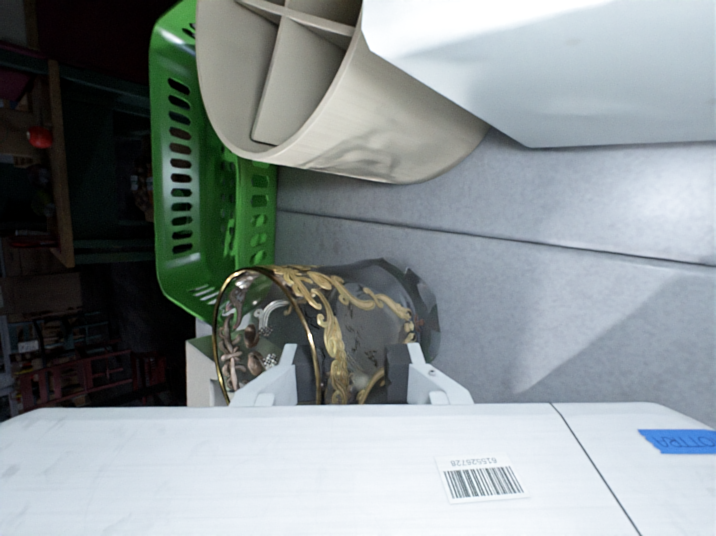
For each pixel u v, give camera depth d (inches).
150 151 104.47
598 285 5.69
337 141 4.77
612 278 5.55
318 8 5.22
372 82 4.13
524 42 2.19
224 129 5.90
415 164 6.37
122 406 179.79
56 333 240.48
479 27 2.12
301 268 5.95
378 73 4.09
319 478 2.99
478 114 3.88
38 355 148.07
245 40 6.63
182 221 75.01
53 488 2.89
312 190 10.28
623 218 5.39
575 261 5.88
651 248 5.19
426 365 5.09
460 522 2.65
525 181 6.29
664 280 5.13
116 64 55.14
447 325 7.65
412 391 5.19
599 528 2.62
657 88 2.73
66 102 61.16
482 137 6.66
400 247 8.31
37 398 224.13
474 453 3.24
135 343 152.11
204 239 15.26
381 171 6.33
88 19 51.65
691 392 5.04
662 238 5.10
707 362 4.90
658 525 2.64
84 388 148.08
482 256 6.97
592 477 3.01
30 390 132.54
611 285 5.57
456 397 4.38
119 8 54.10
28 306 208.92
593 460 3.17
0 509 2.73
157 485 2.92
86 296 218.48
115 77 55.52
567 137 4.58
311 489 2.90
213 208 14.51
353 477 3.00
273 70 5.31
